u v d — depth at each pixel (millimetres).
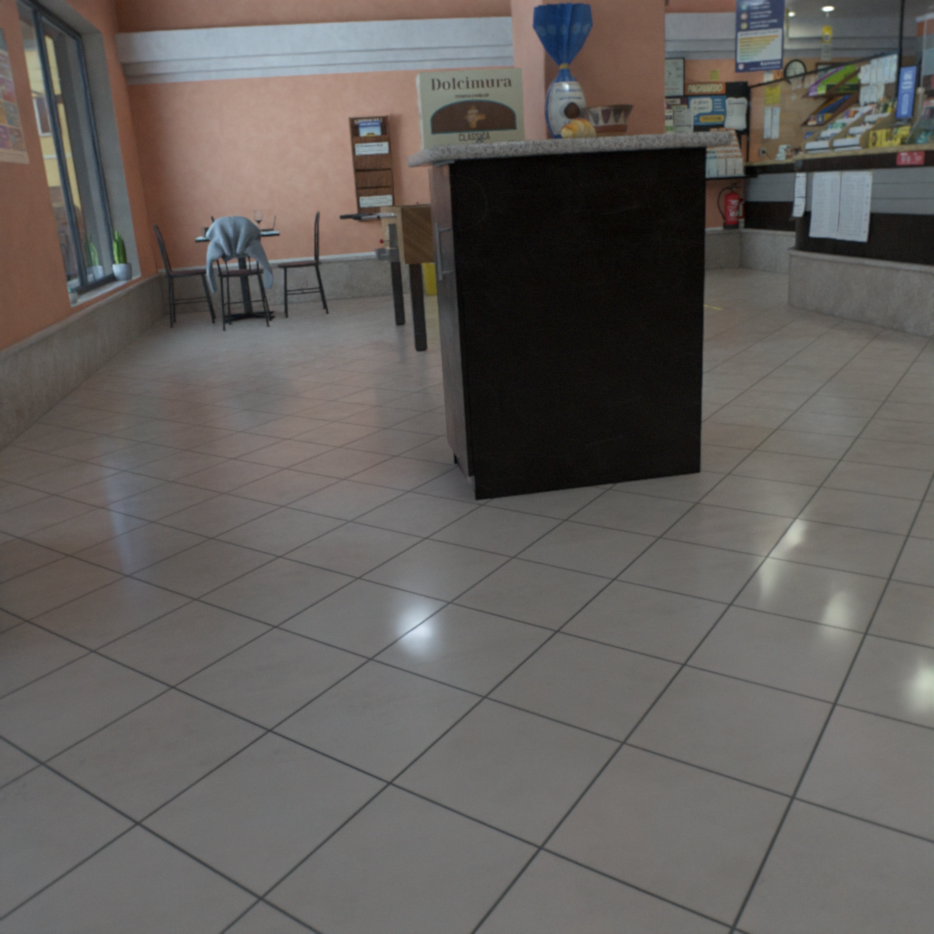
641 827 1322
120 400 4620
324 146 8131
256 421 3971
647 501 2673
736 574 2145
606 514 2590
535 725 1596
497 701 1681
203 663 1888
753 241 8898
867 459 2920
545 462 2779
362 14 7845
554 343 2665
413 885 1238
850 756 1446
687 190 2598
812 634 1842
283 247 8338
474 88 2656
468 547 2419
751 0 5683
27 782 1514
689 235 2641
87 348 5367
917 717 1534
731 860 1243
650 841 1292
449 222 2545
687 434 2843
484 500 2774
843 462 2907
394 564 2337
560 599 2078
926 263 4878
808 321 5667
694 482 2811
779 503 2585
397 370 4912
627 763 1473
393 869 1271
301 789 1460
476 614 2032
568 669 1775
